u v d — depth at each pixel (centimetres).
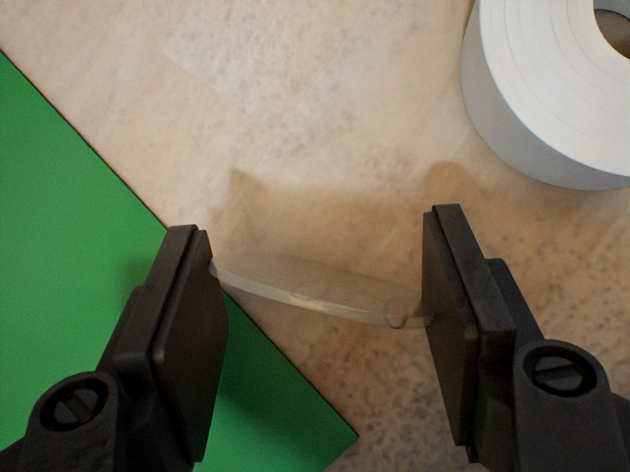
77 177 15.3
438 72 13.8
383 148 14.0
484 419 8.0
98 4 15.2
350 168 14.2
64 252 15.4
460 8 13.7
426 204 13.9
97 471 6.6
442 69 13.8
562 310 13.4
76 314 15.3
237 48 14.6
